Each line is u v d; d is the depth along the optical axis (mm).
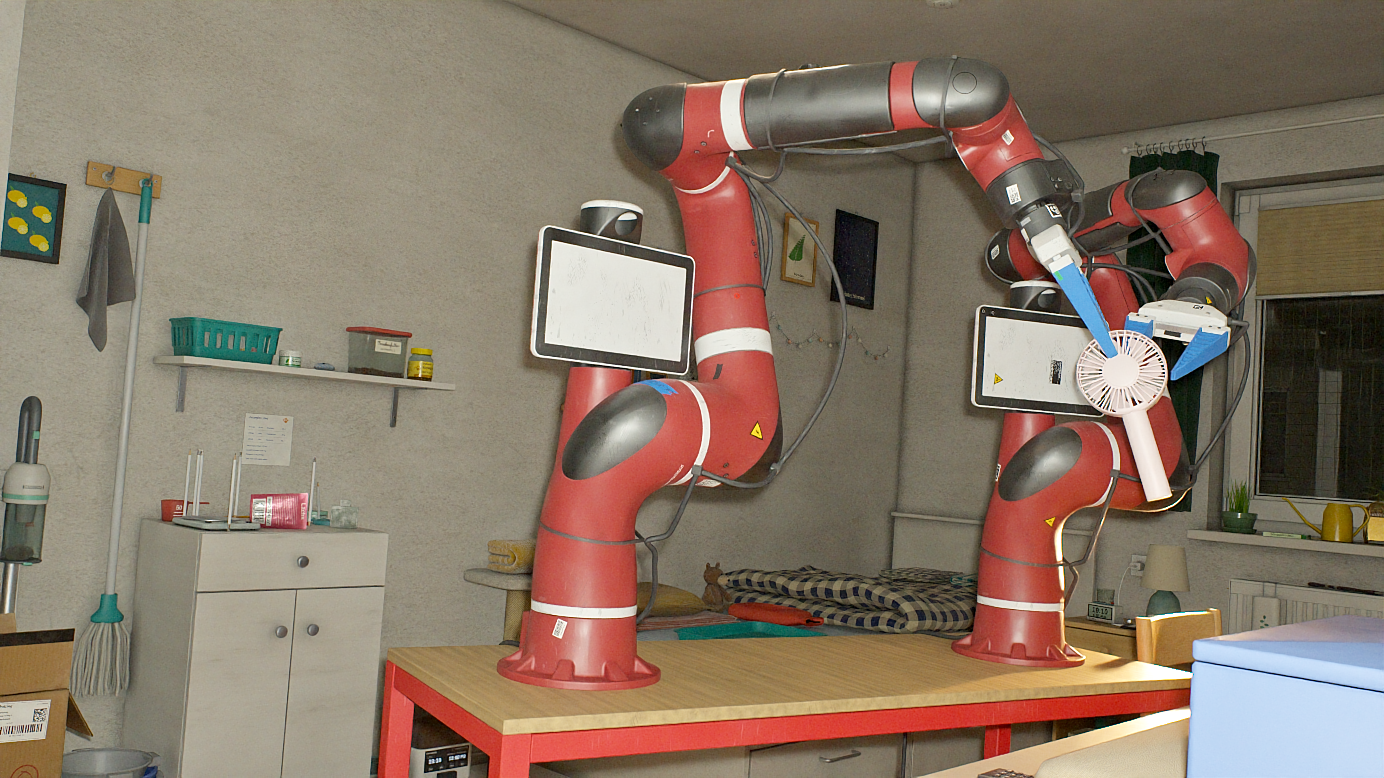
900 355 5438
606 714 1286
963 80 1358
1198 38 3743
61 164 2884
